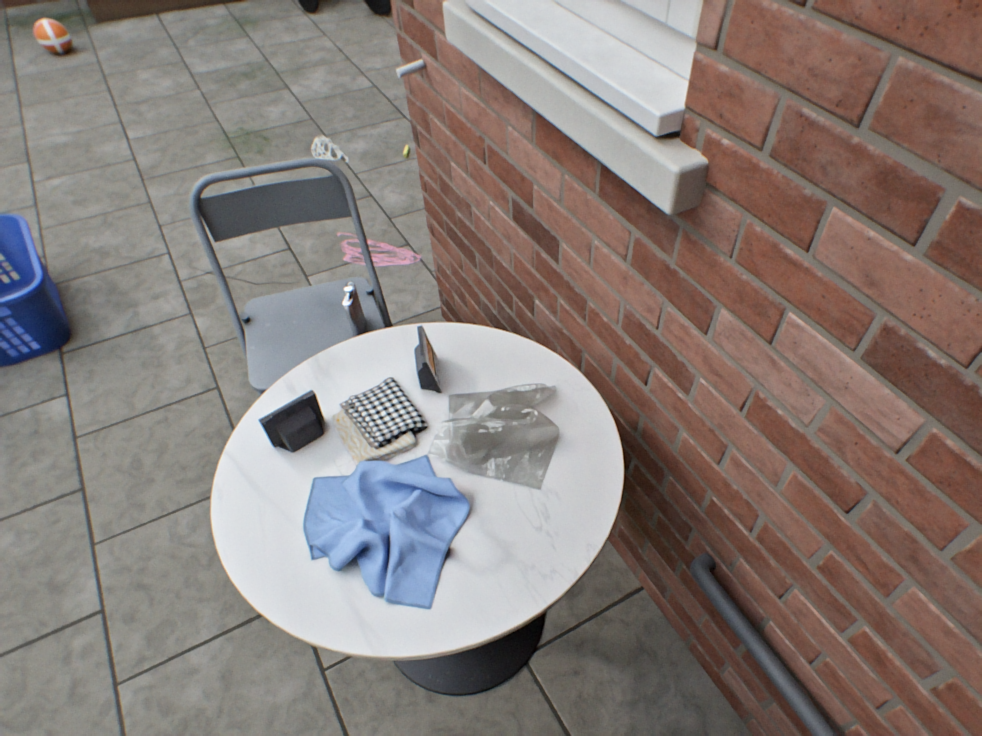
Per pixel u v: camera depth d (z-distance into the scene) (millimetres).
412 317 2333
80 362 2154
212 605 1616
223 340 2236
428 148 1703
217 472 1012
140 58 3753
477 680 1502
